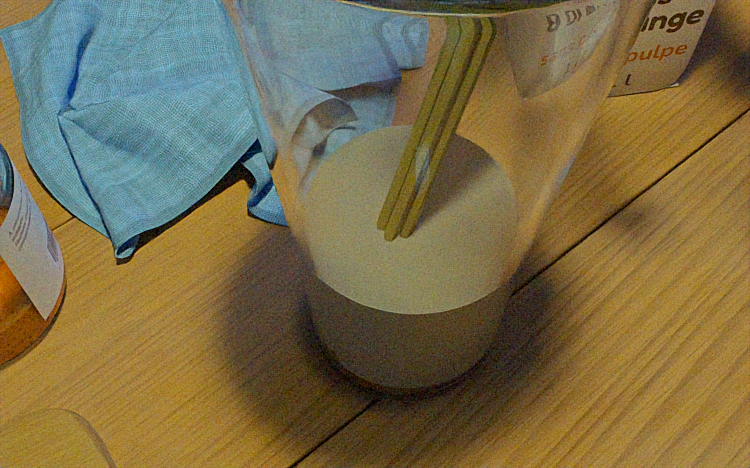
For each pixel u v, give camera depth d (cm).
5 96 42.8
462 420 34.4
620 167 40.8
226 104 38.4
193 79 40.2
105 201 38.0
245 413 34.5
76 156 38.6
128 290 37.3
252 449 33.7
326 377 35.3
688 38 40.2
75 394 34.9
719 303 37.1
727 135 41.8
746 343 36.2
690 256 38.3
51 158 39.5
